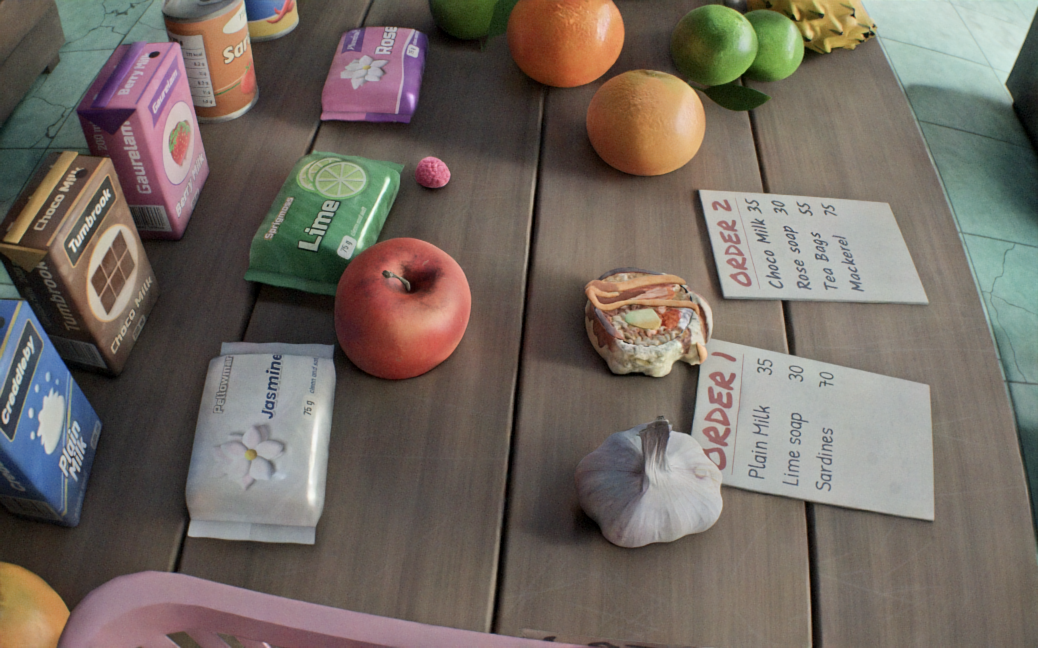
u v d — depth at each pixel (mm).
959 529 367
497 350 419
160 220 437
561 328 430
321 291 417
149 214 433
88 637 212
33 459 301
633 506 329
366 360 374
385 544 353
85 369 393
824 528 367
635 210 485
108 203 353
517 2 541
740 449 389
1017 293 1530
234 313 424
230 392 360
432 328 368
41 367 310
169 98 405
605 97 469
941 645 329
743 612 341
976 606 341
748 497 376
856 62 611
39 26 1658
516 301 439
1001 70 2101
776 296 449
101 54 1853
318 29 587
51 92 1758
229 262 445
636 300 414
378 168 454
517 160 506
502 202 483
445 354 382
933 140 1818
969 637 331
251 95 521
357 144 508
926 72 2013
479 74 558
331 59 563
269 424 352
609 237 471
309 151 508
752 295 448
